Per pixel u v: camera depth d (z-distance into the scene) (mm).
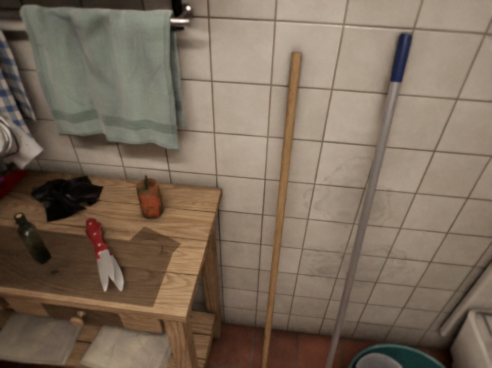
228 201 1121
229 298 1493
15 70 839
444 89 801
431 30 724
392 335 1529
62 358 1257
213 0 740
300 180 1029
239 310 1548
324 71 810
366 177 992
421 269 1219
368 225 1113
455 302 1319
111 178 1098
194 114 929
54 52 745
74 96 823
